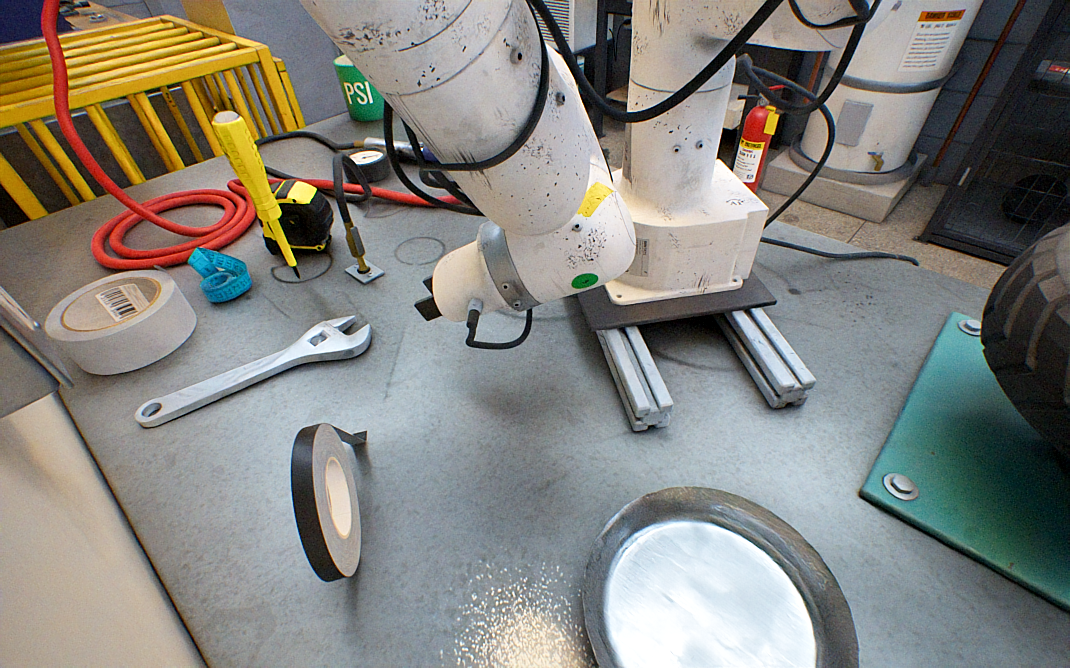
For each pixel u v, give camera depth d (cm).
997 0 205.2
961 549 33.1
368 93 90.1
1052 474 36.2
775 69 272.2
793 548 31.1
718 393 43.9
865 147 219.9
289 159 82.9
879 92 205.4
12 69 88.1
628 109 41.5
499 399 44.4
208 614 32.4
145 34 104.4
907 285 53.4
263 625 31.8
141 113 115.3
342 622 31.8
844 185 227.5
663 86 37.5
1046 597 30.9
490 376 46.4
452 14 18.9
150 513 37.7
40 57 90.3
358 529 35.5
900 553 33.5
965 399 41.3
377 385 46.1
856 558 33.3
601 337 47.9
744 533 33.2
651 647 28.8
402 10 18.1
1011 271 33.1
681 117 38.5
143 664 24.3
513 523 36.0
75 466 37.4
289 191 57.3
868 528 34.8
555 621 31.3
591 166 37.7
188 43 93.1
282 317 53.7
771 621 29.6
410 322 52.3
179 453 41.6
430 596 32.7
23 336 25.1
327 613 32.2
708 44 36.8
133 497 38.8
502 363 47.5
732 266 46.6
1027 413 29.9
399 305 54.4
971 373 43.3
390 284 57.1
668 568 32.0
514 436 41.5
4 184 72.5
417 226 66.0
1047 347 28.2
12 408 26.1
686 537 33.4
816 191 236.9
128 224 67.8
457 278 39.4
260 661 30.4
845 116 216.1
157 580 35.4
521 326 51.1
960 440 38.6
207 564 34.8
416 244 62.9
